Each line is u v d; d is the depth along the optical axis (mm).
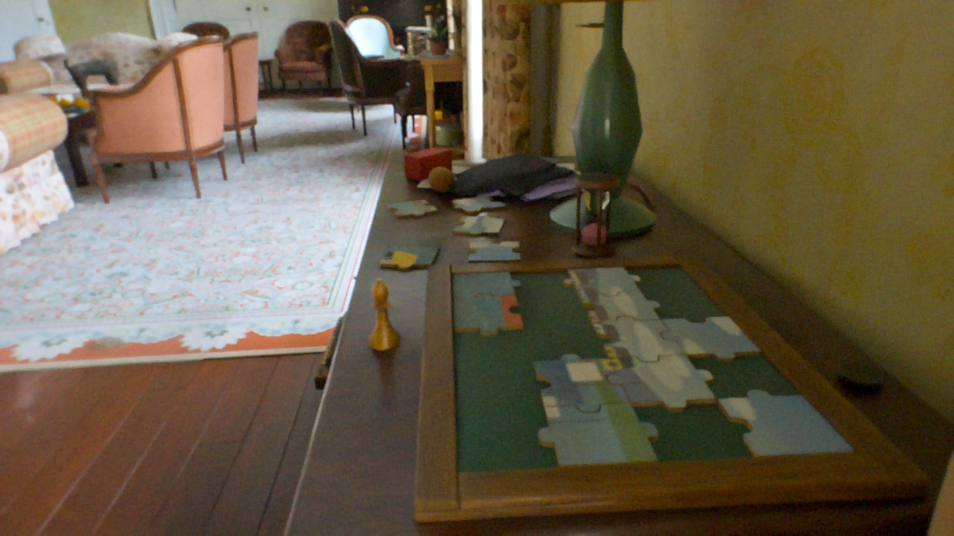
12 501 1493
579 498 355
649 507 360
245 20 8702
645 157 1131
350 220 3381
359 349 538
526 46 1867
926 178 490
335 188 3995
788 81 670
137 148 3622
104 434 1714
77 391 1912
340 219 3401
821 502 366
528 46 1873
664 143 1035
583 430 409
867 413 443
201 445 1659
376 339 536
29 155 3155
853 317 582
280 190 3975
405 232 818
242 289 2568
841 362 505
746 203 770
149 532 1390
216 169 4534
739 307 567
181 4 8566
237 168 4552
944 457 401
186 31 8489
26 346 2168
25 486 1538
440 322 551
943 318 481
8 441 1700
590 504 357
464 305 584
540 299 602
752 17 739
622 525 352
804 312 586
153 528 1400
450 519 355
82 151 5189
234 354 2084
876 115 541
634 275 651
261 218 3444
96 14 8226
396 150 5036
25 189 3215
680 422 422
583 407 432
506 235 799
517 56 1865
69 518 1436
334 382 491
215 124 3846
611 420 418
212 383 1933
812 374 464
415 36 5996
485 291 612
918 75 494
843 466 373
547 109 1921
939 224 480
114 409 1820
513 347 518
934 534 317
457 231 809
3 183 3059
